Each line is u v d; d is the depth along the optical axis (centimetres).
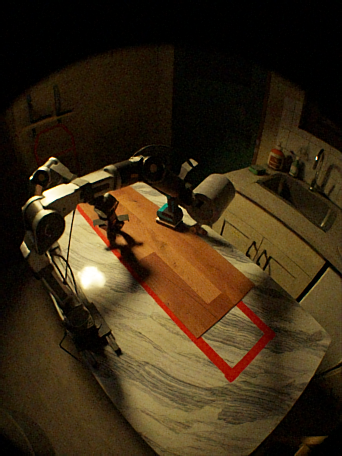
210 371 57.8
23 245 33.1
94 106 132.9
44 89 89.8
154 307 71.0
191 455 41.2
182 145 179.4
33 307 146.8
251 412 48.7
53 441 85.5
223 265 82.0
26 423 79.6
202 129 148.6
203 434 45.5
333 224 78.6
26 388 106.3
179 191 51.8
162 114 171.0
